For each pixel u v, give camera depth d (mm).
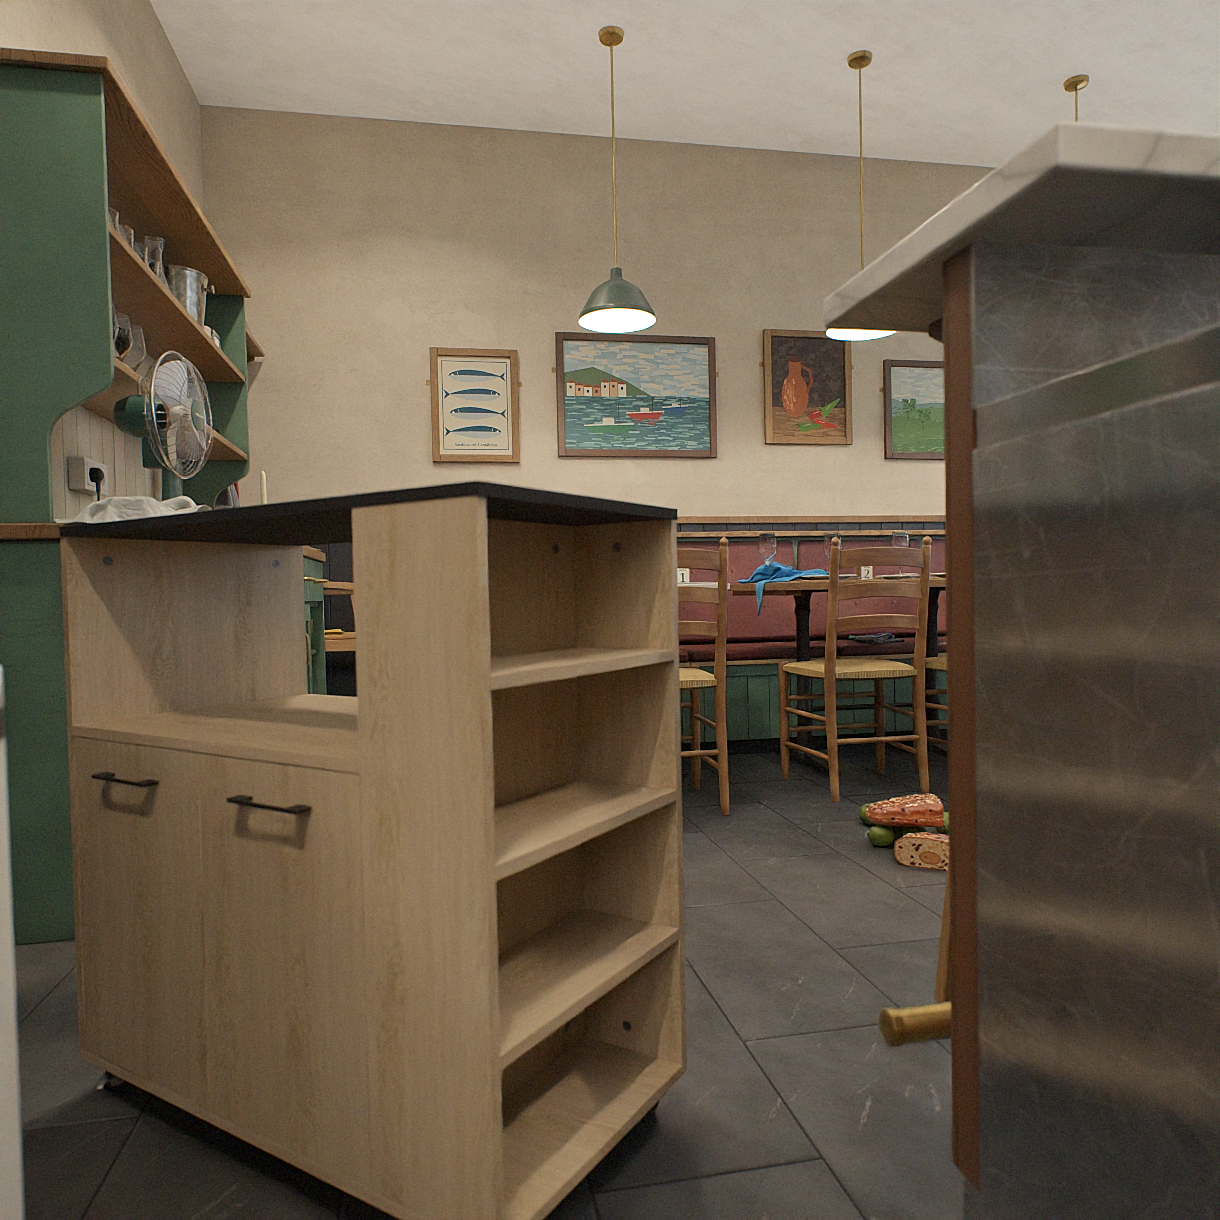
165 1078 1190
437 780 904
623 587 1249
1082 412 712
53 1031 1503
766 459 4353
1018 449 792
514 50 3489
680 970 1221
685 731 3786
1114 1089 697
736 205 4296
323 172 3927
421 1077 931
